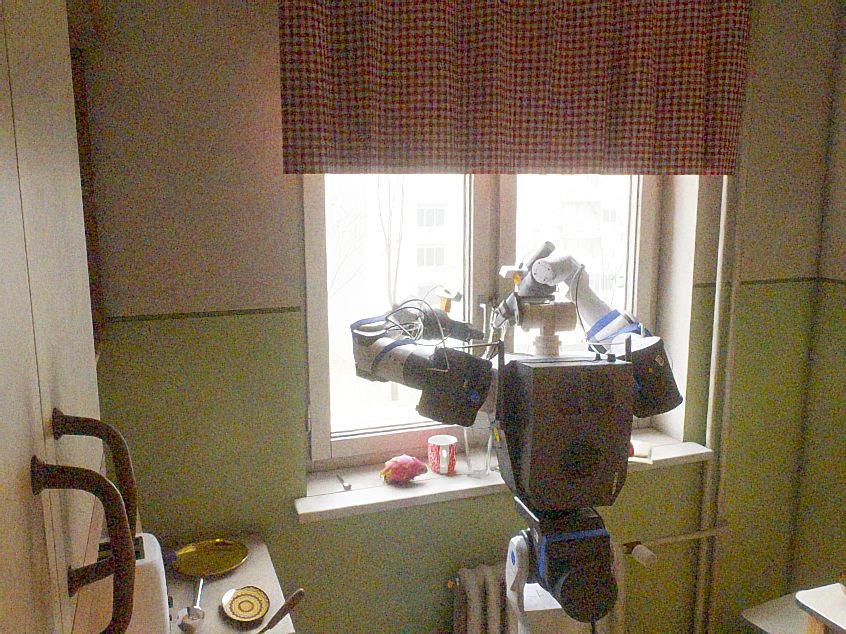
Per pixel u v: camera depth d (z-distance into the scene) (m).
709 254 2.334
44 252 0.480
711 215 2.312
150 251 1.765
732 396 2.462
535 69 1.932
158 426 1.838
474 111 1.883
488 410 1.517
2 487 0.313
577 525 1.464
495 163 1.882
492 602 2.056
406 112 1.837
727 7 2.083
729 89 2.117
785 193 2.399
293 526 2.004
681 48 2.053
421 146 1.838
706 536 2.365
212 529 1.928
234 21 1.746
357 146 1.807
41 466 0.385
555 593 1.399
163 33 1.699
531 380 1.368
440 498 2.032
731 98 2.126
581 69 1.969
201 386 1.858
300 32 1.681
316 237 2.040
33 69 0.486
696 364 2.388
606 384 1.502
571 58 1.976
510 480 1.517
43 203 0.490
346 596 2.093
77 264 0.683
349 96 1.790
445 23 1.798
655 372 1.548
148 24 1.685
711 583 2.506
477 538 2.210
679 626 2.548
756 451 2.539
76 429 0.474
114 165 1.708
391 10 1.801
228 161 1.793
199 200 1.785
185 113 1.742
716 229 2.327
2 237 0.348
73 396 0.585
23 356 0.382
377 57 1.786
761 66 2.285
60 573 0.457
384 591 2.132
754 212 2.368
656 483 2.411
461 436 2.297
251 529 1.964
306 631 2.068
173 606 1.605
